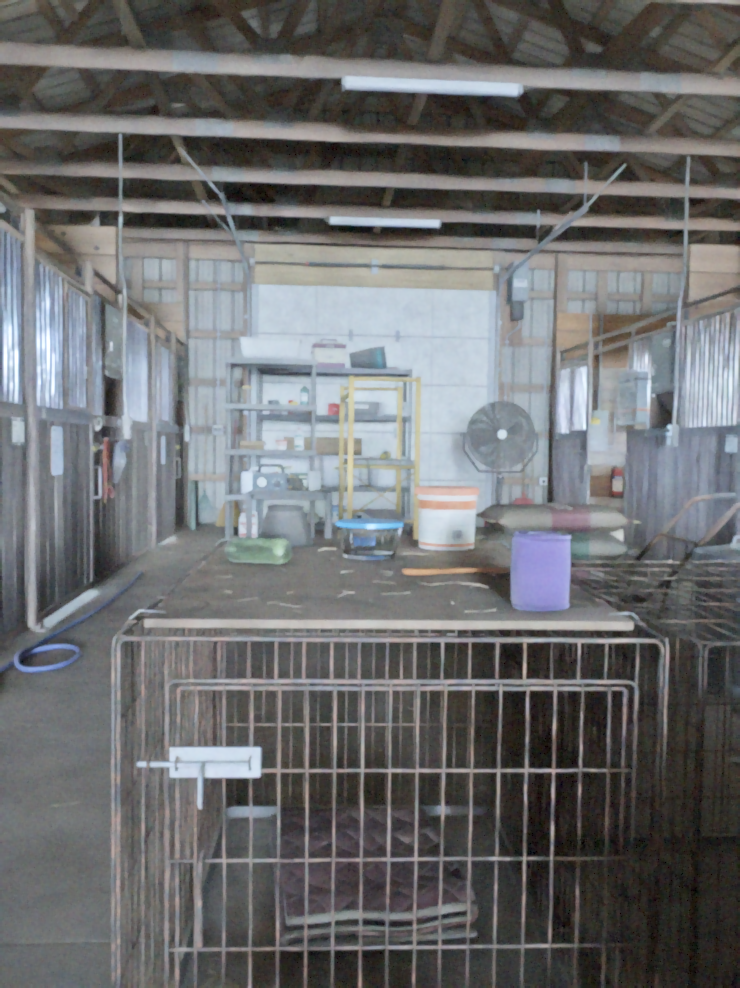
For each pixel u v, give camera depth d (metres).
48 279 5.003
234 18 5.905
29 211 4.614
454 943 1.798
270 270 10.974
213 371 11.180
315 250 10.999
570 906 1.900
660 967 1.726
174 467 9.642
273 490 5.128
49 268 4.957
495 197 9.737
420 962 1.730
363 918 1.779
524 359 11.440
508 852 2.159
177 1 8.110
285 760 2.867
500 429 9.713
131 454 7.600
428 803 2.538
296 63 5.949
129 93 9.402
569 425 10.428
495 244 10.981
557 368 11.008
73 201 9.422
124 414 7.316
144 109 10.129
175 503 9.724
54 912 1.924
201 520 11.227
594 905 1.955
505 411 9.632
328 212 9.618
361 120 11.128
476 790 2.639
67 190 9.414
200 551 8.407
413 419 11.147
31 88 7.010
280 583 1.556
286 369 10.168
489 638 1.195
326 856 1.973
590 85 6.096
